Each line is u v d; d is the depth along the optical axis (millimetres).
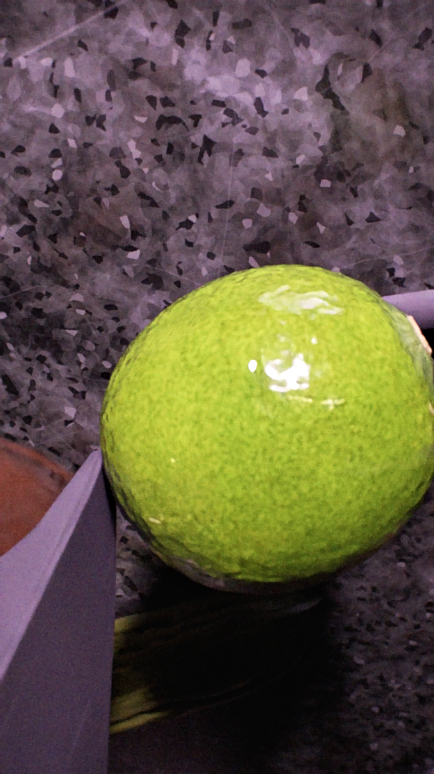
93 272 216
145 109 190
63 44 186
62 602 128
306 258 202
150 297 217
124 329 224
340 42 173
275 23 174
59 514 139
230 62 180
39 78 191
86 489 147
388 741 295
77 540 137
